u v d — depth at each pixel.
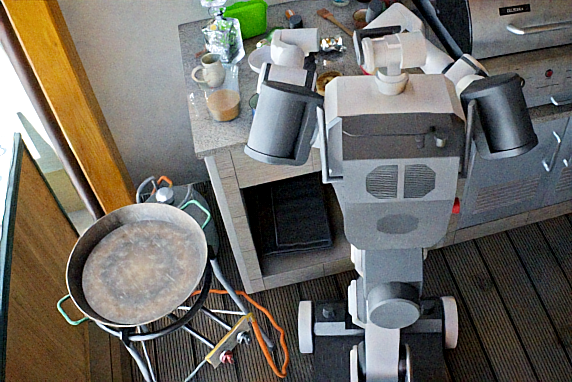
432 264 2.506
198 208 2.396
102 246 1.739
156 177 2.835
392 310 1.263
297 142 1.179
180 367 2.308
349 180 1.036
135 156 2.704
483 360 2.204
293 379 2.238
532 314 2.303
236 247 2.232
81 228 2.806
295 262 2.460
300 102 1.140
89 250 1.725
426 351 2.078
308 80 1.396
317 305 2.194
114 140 2.604
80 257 1.696
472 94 1.111
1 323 1.566
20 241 1.887
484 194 2.324
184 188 2.472
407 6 2.181
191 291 1.610
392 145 1.023
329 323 2.146
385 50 1.066
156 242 1.731
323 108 1.050
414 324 2.119
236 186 1.984
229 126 1.845
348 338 2.143
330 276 2.518
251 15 2.066
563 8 1.824
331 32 2.110
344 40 2.073
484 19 1.804
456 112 1.084
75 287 1.625
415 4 2.362
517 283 2.402
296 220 2.491
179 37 2.182
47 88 2.057
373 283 1.280
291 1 2.266
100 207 2.676
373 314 1.275
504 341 2.244
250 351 2.331
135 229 1.769
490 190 2.311
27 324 1.775
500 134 1.119
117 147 2.638
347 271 2.526
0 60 2.155
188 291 1.615
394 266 1.275
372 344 1.835
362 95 1.134
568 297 2.330
